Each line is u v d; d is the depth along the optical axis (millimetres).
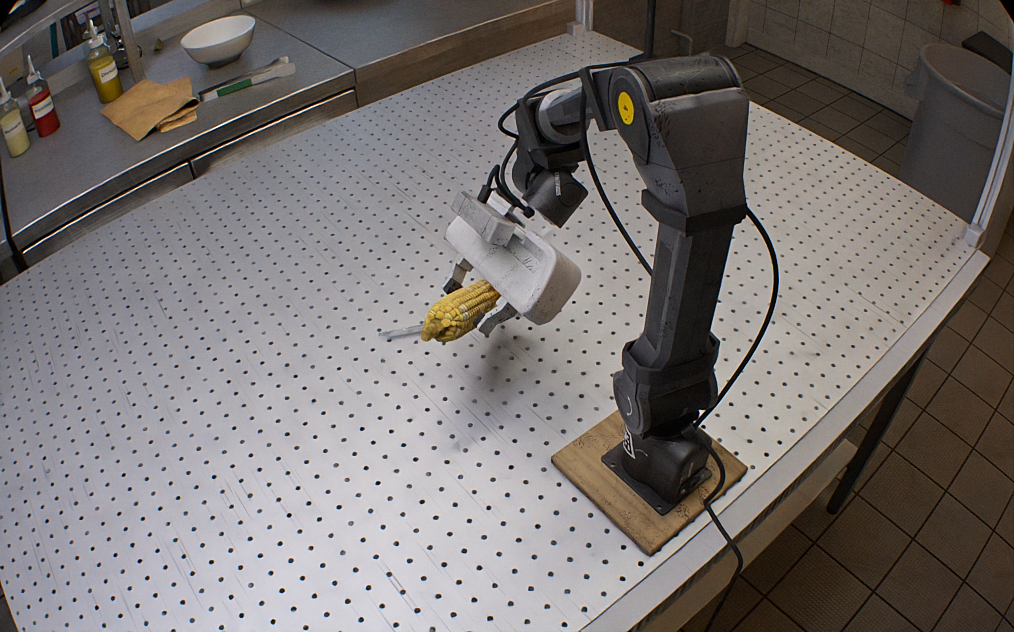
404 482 772
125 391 876
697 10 3277
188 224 1130
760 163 1186
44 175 1277
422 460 792
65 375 899
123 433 826
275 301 985
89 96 1537
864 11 2953
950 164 2029
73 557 699
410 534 727
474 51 1668
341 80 1465
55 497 756
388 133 1294
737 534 712
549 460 786
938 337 2066
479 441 807
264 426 831
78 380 892
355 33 1619
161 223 1138
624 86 483
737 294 959
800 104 3131
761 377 854
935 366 1983
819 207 1095
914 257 1004
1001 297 2184
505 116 739
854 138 2918
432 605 670
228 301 990
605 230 1065
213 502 757
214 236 1101
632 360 622
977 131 1869
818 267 999
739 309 938
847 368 857
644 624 683
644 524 711
